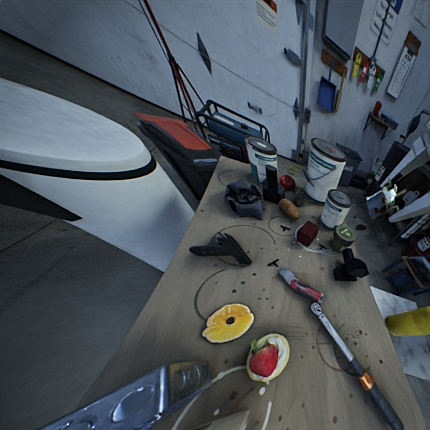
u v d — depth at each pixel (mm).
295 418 232
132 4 1447
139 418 137
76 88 1527
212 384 223
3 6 1490
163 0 1434
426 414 948
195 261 313
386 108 2157
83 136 448
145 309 247
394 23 1676
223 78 1714
